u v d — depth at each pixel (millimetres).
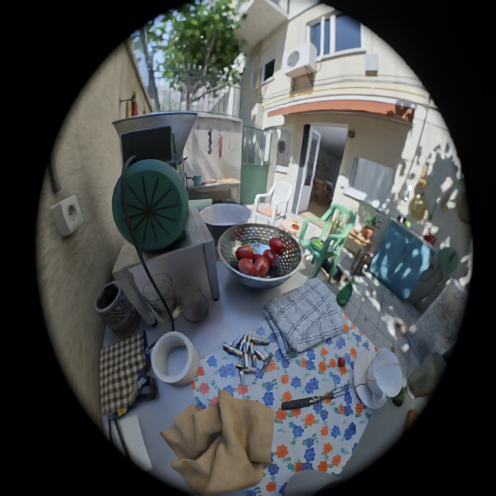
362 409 130
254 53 2353
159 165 150
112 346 176
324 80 1437
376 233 1652
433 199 681
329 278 1474
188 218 337
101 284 249
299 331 271
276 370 234
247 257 442
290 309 329
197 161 2267
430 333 453
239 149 2639
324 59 1174
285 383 210
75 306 117
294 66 1520
